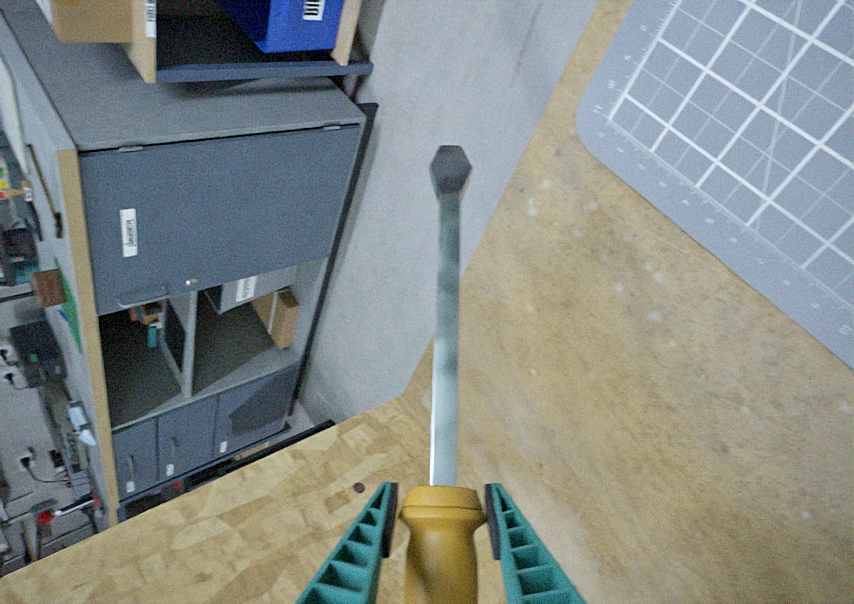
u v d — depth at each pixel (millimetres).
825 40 200
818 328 225
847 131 202
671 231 263
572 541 366
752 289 243
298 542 374
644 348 290
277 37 1555
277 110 1611
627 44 252
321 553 373
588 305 308
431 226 1767
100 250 1492
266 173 1637
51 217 1514
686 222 253
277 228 1826
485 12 1404
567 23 1248
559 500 365
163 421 2227
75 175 1295
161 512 361
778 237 227
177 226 1584
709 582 297
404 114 1725
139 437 2209
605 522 341
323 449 423
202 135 1448
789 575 264
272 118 1576
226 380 2367
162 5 1777
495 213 342
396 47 1675
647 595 331
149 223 1522
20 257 2101
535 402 358
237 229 1727
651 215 268
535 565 146
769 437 254
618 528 334
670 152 250
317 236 1972
